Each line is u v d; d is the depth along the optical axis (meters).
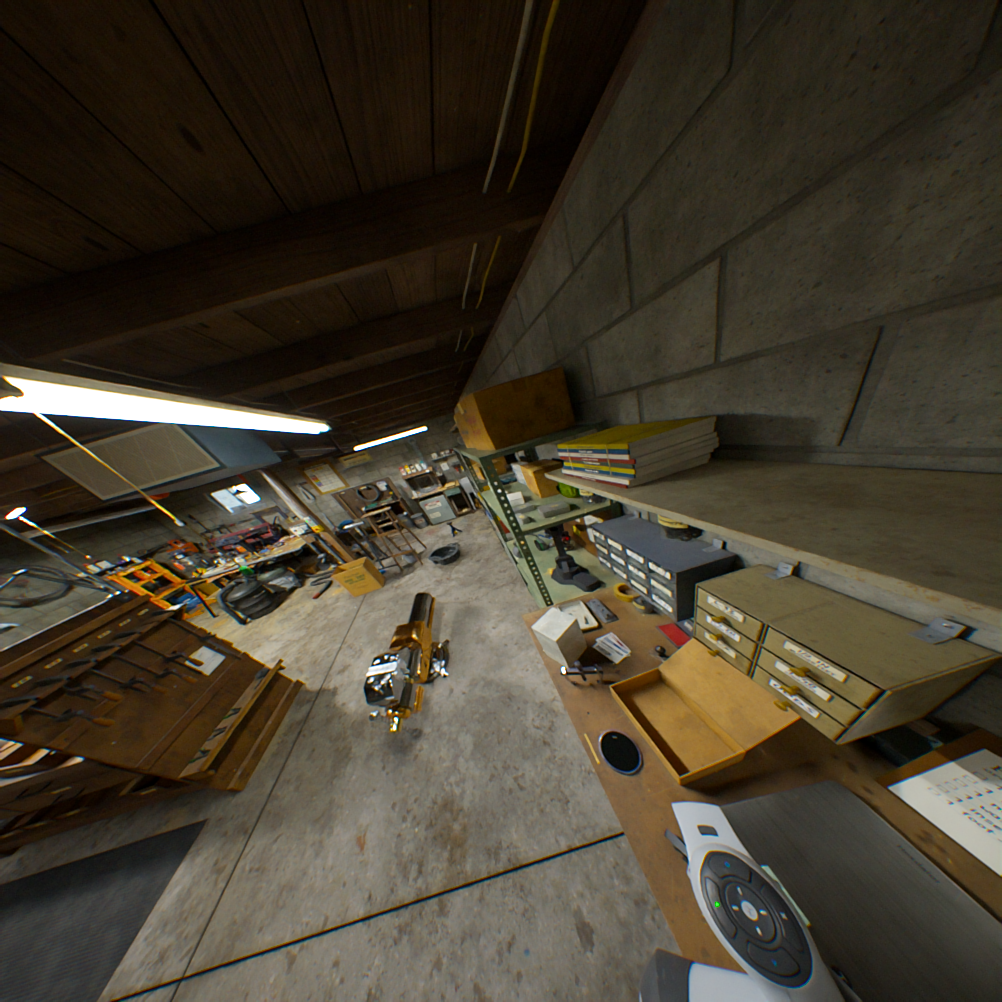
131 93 0.368
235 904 1.068
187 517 4.982
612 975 0.734
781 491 0.359
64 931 1.133
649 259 0.490
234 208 0.550
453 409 4.876
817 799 0.495
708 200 0.379
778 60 0.278
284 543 4.052
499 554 3.292
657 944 0.757
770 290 0.365
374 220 0.623
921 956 0.353
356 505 5.408
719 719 0.602
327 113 0.448
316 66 0.393
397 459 5.101
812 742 0.580
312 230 0.614
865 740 0.562
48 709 1.075
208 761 1.337
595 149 0.483
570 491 1.102
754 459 0.492
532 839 1.010
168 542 4.738
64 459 1.030
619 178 0.470
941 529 0.229
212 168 0.475
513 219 0.661
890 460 0.341
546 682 1.577
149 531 4.717
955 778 0.415
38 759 1.082
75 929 1.129
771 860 0.449
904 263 0.269
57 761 1.117
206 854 1.250
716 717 0.607
